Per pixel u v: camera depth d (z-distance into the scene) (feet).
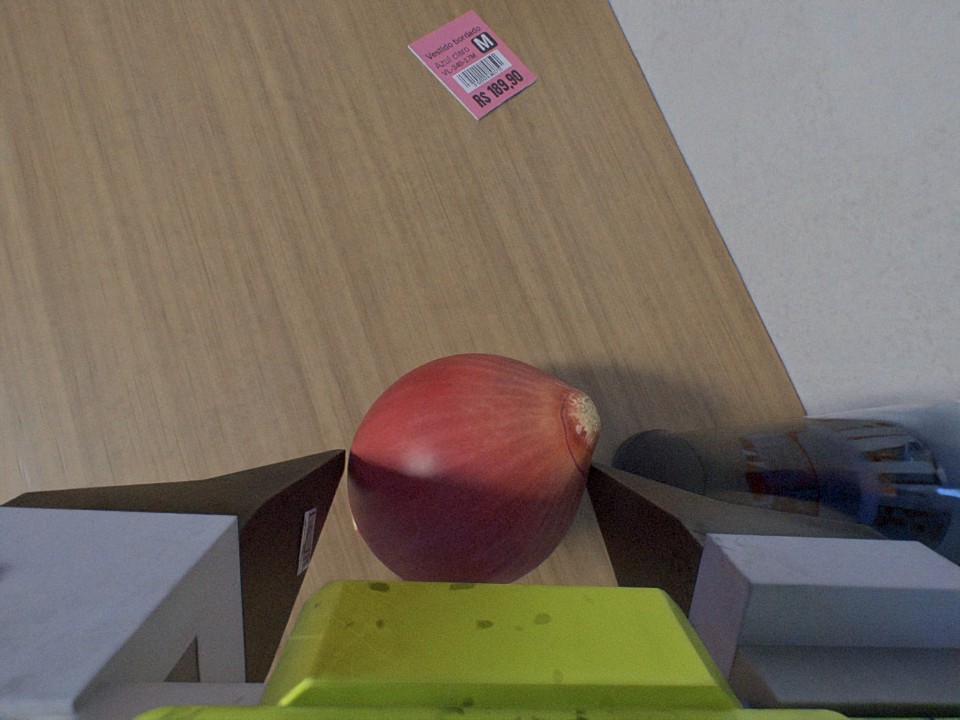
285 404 0.529
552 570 0.560
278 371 0.536
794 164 0.620
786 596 0.193
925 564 0.214
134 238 0.531
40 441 0.464
